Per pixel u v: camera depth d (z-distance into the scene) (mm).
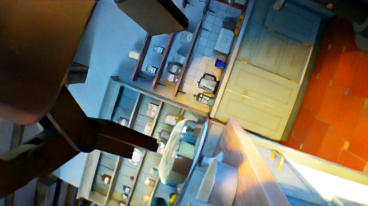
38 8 73
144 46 2987
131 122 3053
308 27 2428
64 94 92
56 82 83
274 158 868
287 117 2495
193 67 3134
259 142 1018
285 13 2446
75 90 3335
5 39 65
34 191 3149
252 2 2447
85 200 5571
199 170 2740
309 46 2454
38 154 86
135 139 120
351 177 981
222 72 3035
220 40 2875
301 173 775
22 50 70
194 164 803
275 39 2488
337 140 1620
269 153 922
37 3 73
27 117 75
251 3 2449
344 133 1561
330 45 2238
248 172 529
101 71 3281
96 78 3293
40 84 77
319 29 2482
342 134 1582
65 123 92
